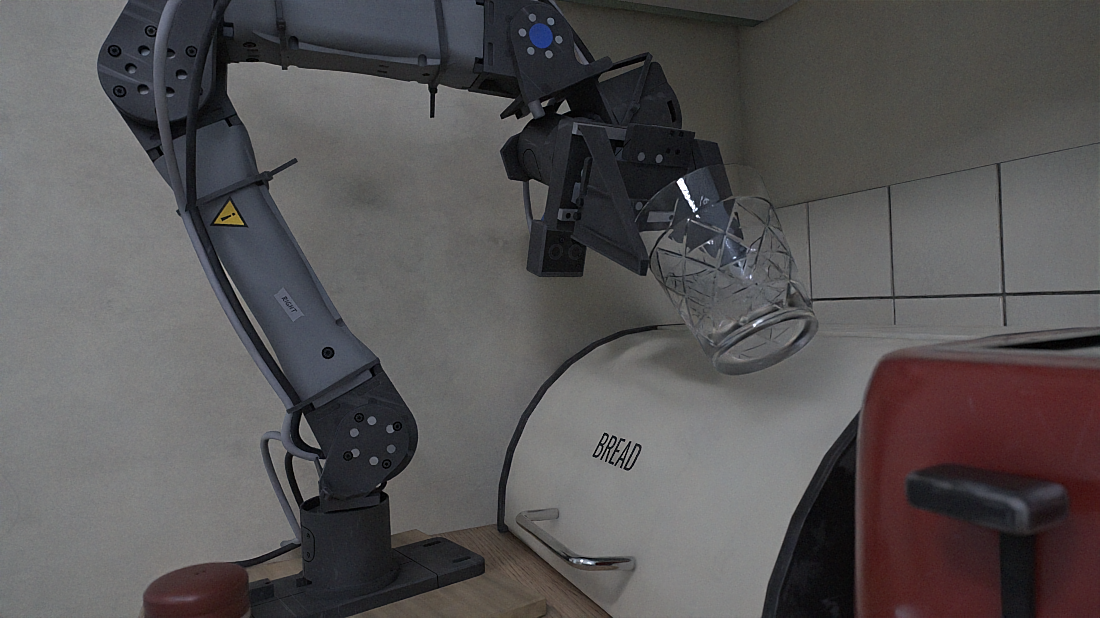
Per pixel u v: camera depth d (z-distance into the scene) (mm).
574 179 466
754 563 351
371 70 518
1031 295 521
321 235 638
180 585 277
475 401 694
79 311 565
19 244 550
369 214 655
